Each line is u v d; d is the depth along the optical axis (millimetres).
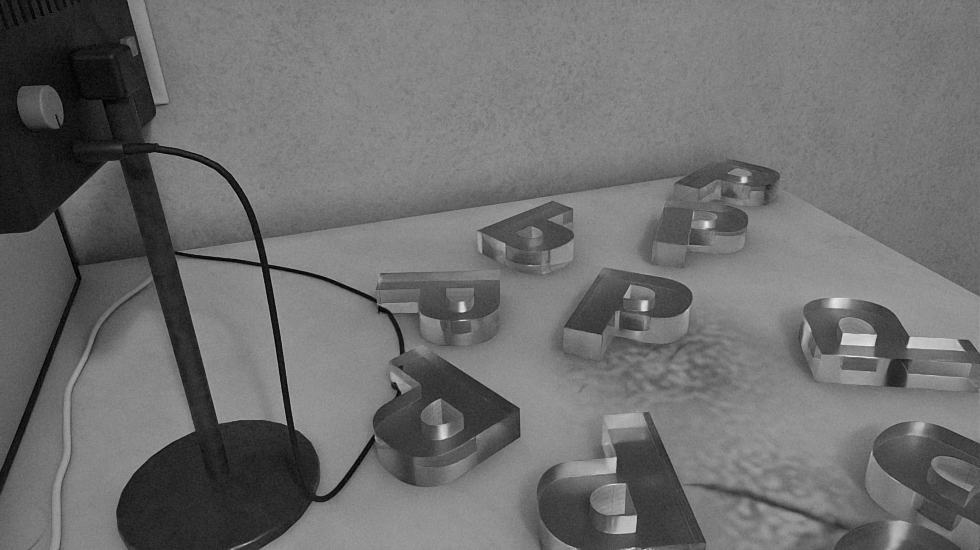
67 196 337
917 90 1037
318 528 458
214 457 469
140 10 711
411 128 844
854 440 514
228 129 786
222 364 616
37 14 324
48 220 688
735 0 894
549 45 850
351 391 578
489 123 870
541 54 851
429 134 854
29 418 563
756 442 515
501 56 838
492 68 841
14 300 576
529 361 606
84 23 367
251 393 580
